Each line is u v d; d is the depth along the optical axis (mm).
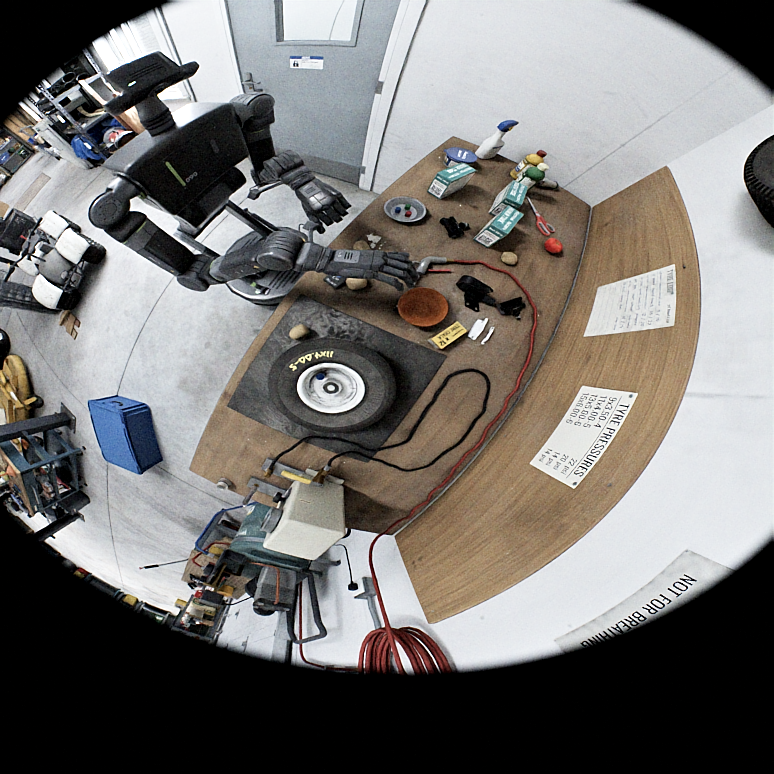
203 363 1332
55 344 990
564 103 483
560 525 257
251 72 563
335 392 574
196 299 1382
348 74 607
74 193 1133
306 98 818
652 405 319
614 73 227
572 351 655
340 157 1373
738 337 210
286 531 313
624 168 652
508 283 783
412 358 695
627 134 474
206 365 1334
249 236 1257
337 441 624
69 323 1054
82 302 1142
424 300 717
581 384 543
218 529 846
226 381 1343
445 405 693
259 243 449
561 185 963
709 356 262
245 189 1541
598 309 645
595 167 742
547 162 861
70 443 810
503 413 716
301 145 1313
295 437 607
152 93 112
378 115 887
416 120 879
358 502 596
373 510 596
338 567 560
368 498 604
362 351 581
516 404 723
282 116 1004
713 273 305
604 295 648
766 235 154
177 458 1142
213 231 1460
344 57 483
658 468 219
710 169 283
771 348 132
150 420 1150
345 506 585
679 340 337
